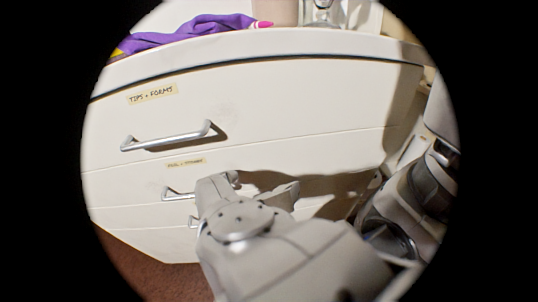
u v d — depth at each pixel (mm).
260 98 201
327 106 225
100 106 156
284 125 236
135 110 175
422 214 121
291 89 199
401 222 136
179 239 459
